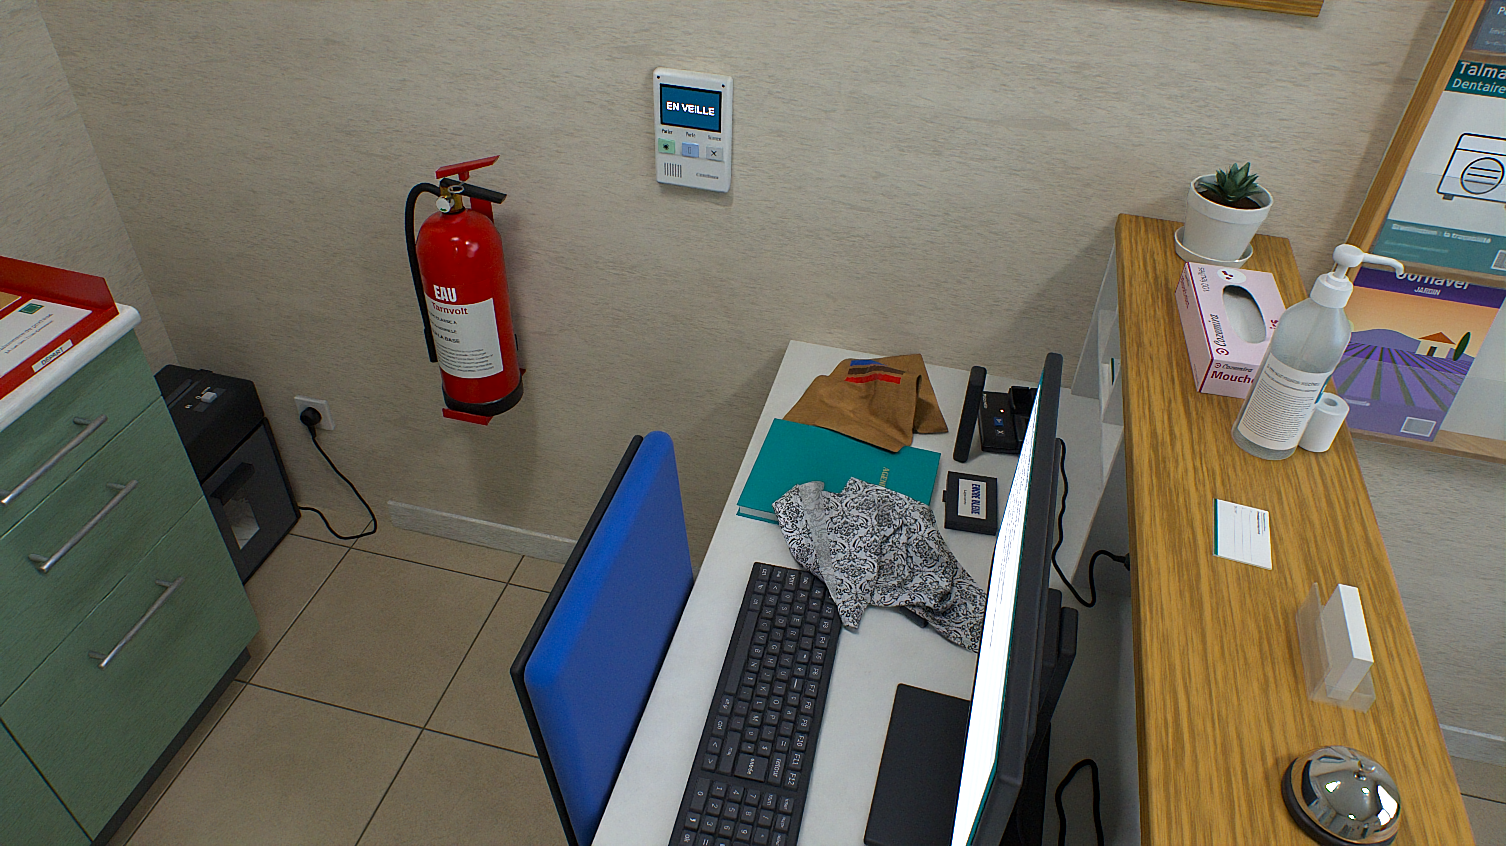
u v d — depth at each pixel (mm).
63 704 1600
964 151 1561
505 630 2246
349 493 2450
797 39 1516
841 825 1137
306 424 2275
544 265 1888
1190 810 795
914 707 1247
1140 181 1524
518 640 2227
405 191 1859
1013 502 1124
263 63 1763
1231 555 1007
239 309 2152
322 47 1716
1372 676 902
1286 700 879
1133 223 1533
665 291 1858
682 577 1383
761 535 1475
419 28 1651
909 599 1354
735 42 1541
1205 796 805
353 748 2008
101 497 1601
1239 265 1431
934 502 1543
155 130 1910
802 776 1165
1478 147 1357
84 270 2006
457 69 1681
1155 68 1420
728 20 1523
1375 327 1548
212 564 1892
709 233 1760
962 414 1556
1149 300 1368
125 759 1758
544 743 1088
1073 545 1485
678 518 1338
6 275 1572
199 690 1920
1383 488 1751
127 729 1750
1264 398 1087
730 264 1789
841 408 1699
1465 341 1527
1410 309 1522
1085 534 1503
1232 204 1423
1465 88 1325
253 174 1919
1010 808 728
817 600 1360
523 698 1036
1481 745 2054
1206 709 869
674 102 1598
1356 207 1471
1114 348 1508
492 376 1891
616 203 1768
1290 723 861
